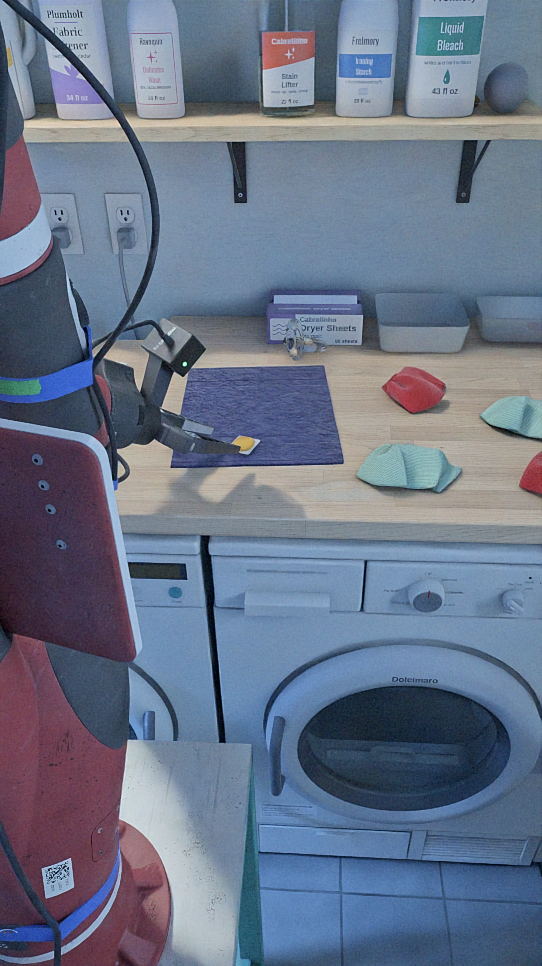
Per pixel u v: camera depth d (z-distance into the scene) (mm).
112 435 640
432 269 1407
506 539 930
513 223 1346
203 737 1243
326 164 1305
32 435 355
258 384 1227
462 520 924
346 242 1386
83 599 410
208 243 1403
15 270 471
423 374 1209
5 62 393
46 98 1269
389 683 1055
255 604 1001
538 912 1382
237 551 981
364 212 1351
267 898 1411
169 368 875
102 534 377
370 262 1406
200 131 1067
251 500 966
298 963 1318
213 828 765
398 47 1192
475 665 1053
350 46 1043
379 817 1272
